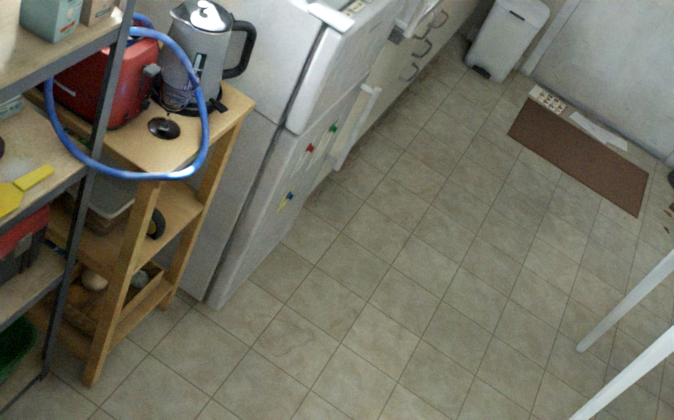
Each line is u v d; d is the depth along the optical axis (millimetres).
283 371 2445
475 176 3555
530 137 3958
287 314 2605
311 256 2827
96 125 1540
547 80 4379
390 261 2965
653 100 4176
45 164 1497
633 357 3116
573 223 3594
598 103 4319
